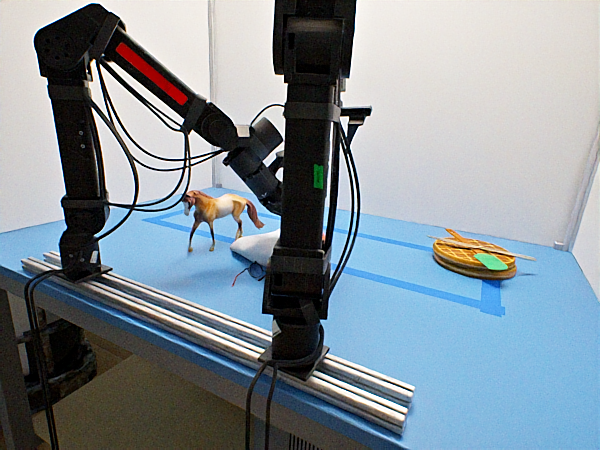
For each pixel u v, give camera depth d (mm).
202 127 634
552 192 982
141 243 871
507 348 545
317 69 385
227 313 593
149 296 602
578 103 914
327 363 458
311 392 430
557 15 894
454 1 986
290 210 414
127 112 1126
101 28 530
